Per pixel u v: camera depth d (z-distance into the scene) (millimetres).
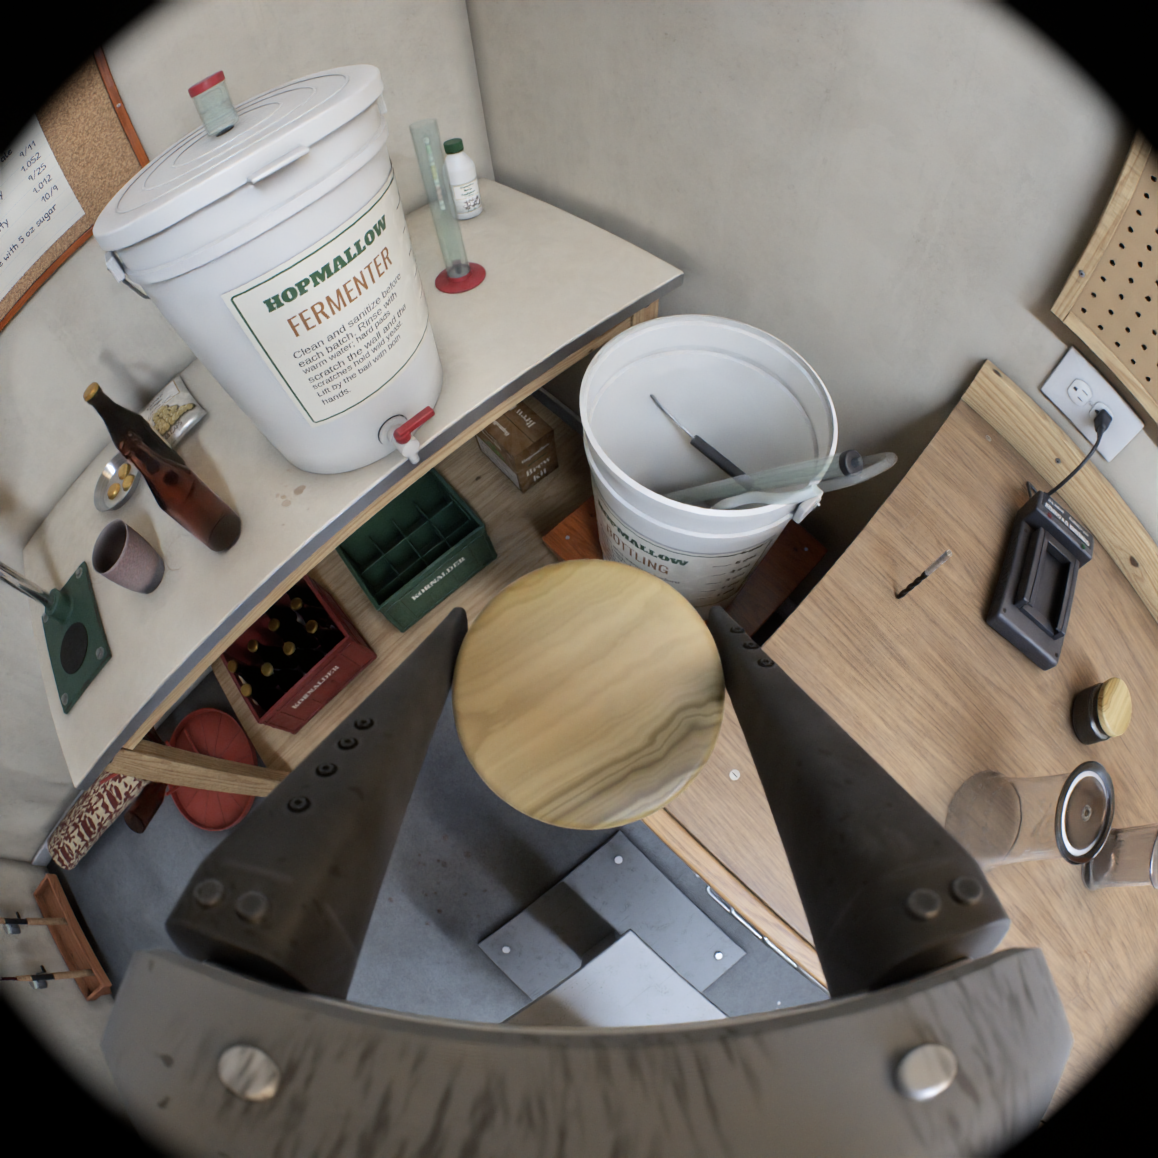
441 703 119
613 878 1179
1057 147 243
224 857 55
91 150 355
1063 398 447
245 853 57
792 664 467
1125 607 457
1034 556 439
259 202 316
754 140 542
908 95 337
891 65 318
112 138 371
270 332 436
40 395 575
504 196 931
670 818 425
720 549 662
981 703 438
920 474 535
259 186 304
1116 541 463
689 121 585
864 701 449
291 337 454
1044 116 226
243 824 63
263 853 57
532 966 1098
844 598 487
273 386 505
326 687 1222
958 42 230
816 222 582
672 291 908
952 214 419
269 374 487
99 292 563
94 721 564
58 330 536
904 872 53
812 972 361
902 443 739
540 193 946
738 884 400
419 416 627
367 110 342
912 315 572
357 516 746
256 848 58
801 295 699
